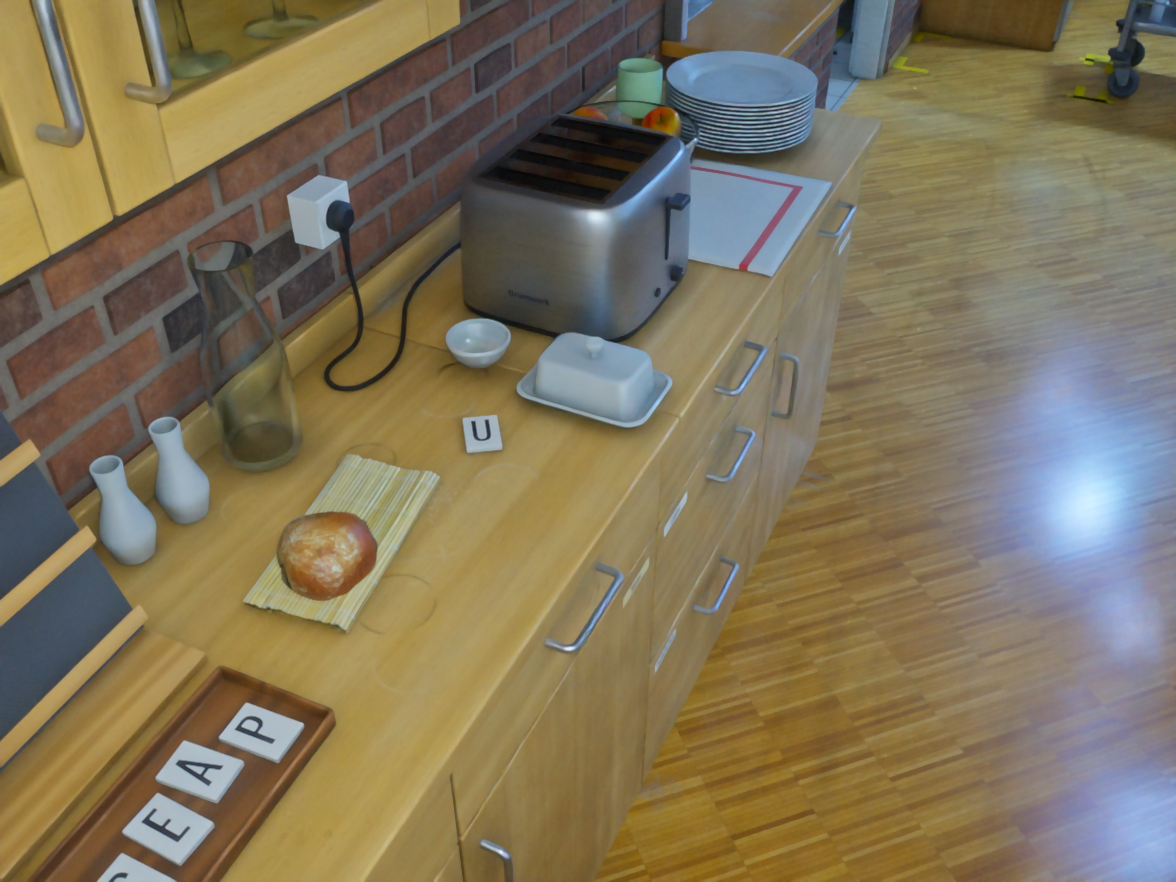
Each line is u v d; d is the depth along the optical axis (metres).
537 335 1.492
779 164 1.929
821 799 1.929
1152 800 1.924
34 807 0.903
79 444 1.134
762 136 1.920
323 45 0.868
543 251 1.404
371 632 1.074
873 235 3.579
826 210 1.828
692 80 1.991
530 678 1.168
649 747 1.817
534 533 1.186
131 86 0.699
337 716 0.995
